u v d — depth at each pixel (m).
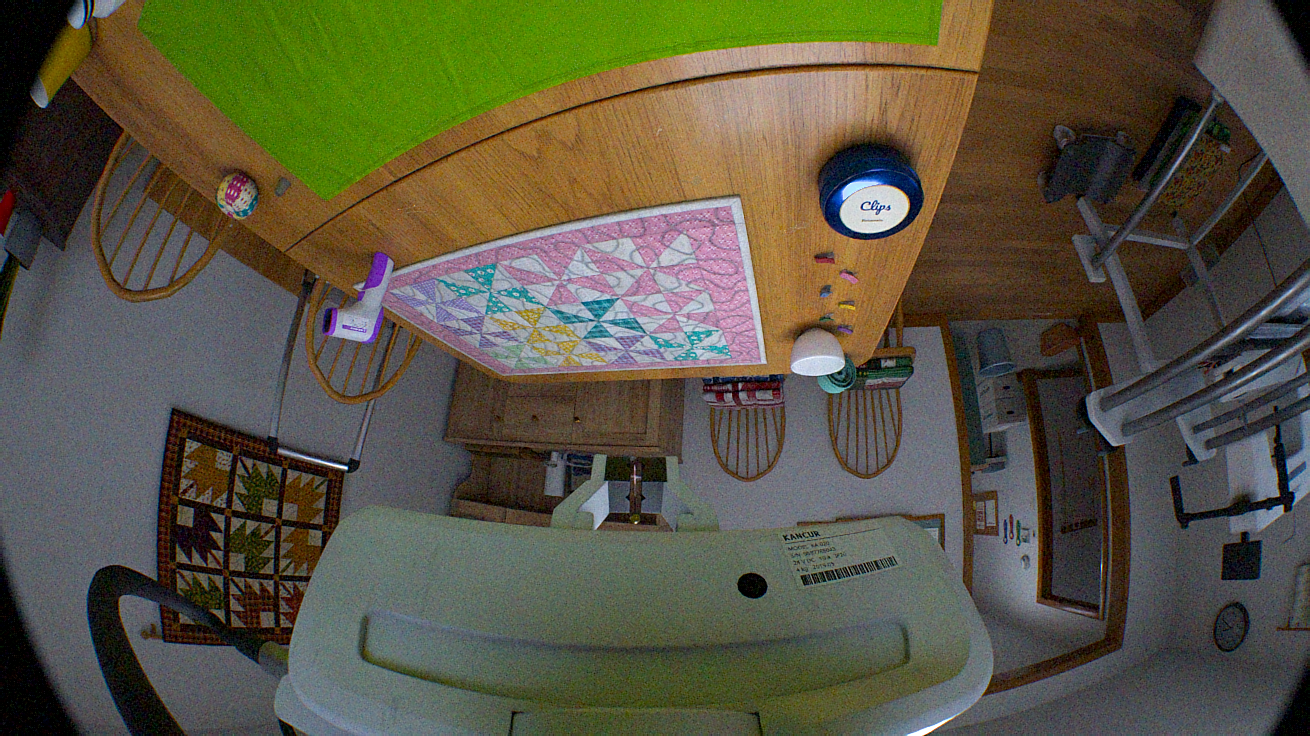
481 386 2.147
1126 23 0.299
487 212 0.445
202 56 0.114
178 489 0.605
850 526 0.115
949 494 1.712
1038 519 2.319
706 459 2.136
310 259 0.507
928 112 0.270
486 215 0.451
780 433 1.974
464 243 0.504
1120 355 1.555
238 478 0.884
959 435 1.783
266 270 1.052
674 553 0.105
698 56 0.259
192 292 0.726
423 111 0.290
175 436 0.628
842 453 1.954
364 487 1.558
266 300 1.083
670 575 0.098
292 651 0.052
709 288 0.598
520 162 0.371
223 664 0.548
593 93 0.295
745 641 0.081
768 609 0.089
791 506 1.931
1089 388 1.801
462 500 2.056
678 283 0.589
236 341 0.945
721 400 1.755
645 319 0.707
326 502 1.294
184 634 0.426
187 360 0.718
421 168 0.367
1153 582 0.988
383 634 0.069
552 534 0.107
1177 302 1.146
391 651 0.065
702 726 0.054
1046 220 1.167
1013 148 0.915
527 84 0.280
